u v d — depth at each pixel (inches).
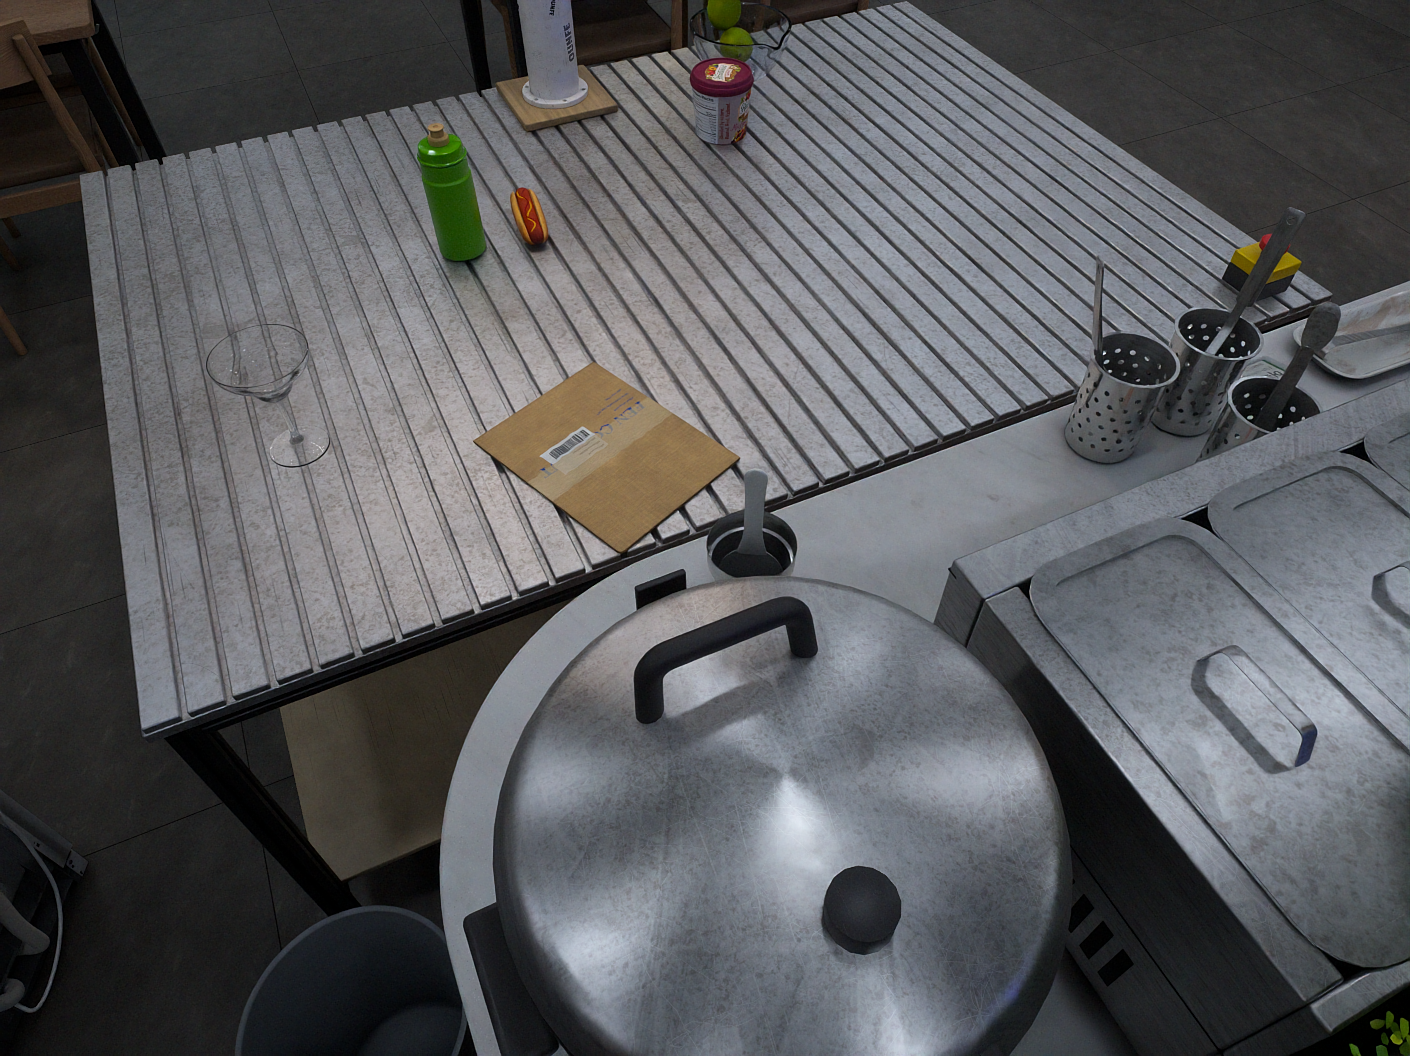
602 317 56.67
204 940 65.46
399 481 48.19
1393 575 29.08
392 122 72.24
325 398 52.08
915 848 21.16
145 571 44.52
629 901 20.64
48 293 111.36
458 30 156.35
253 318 56.46
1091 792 26.56
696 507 47.15
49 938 65.07
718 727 22.82
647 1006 19.55
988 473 45.14
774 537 38.92
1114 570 29.16
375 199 65.49
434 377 53.19
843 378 53.26
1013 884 21.12
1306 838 23.83
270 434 50.29
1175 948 25.33
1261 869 23.17
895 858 20.96
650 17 118.57
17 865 61.25
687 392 52.51
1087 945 29.56
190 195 64.87
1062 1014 30.23
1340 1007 21.34
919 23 82.69
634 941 20.20
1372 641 27.55
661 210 63.90
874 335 55.65
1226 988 23.89
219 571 44.53
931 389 53.40
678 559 41.80
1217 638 27.60
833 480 48.74
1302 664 27.05
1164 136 135.29
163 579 44.81
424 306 58.00
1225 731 25.71
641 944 20.15
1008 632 27.80
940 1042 19.24
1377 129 136.76
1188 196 65.22
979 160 68.12
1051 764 28.01
